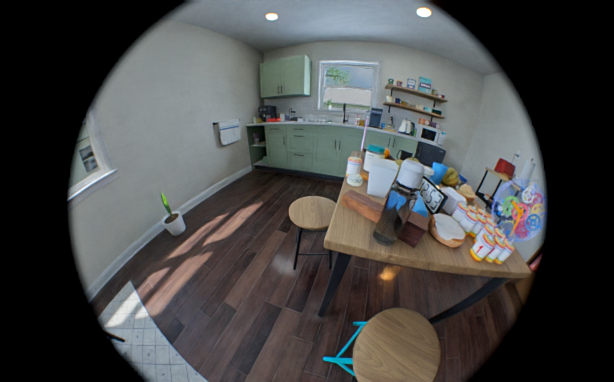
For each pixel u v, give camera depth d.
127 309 0.421
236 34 1.049
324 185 2.136
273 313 0.714
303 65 1.592
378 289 0.837
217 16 0.582
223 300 0.738
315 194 1.904
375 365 0.229
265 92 2.014
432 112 1.466
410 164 0.166
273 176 2.398
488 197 0.961
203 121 1.417
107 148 0.467
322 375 0.423
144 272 0.733
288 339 0.590
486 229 0.188
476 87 0.902
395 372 0.198
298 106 2.281
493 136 0.912
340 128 1.772
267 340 0.574
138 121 0.679
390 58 1.323
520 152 0.500
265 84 1.926
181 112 1.090
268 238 1.238
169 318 0.529
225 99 1.593
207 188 1.795
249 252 1.096
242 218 1.454
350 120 2.147
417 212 0.271
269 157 2.409
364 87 1.807
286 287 0.869
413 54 1.131
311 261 1.053
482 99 0.932
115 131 0.495
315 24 1.011
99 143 0.379
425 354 0.214
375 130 1.604
